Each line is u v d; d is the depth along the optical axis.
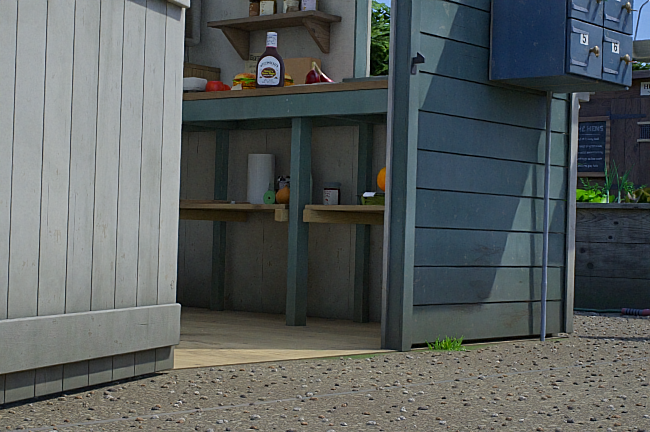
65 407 2.538
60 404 2.579
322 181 5.505
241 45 5.754
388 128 4.036
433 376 3.316
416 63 4.009
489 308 4.405
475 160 4.328
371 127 5.267
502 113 4.448
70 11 2.676
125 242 2.939
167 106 3.135
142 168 3.013
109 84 2.847
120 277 2.919
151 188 3.061
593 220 6.820
